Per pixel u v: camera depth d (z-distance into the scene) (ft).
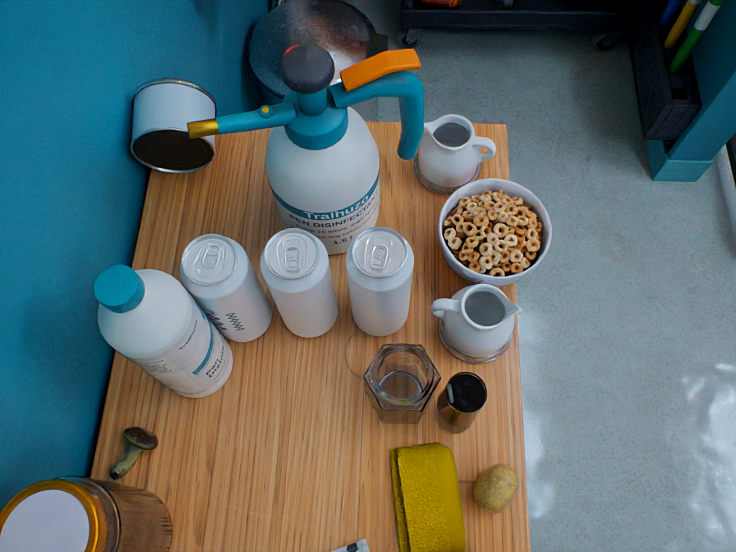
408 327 2.452
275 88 4.330
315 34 4.381
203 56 3.615
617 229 5.562
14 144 1.832
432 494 2.167
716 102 4.724
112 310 1.671
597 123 5.994
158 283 1.793
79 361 2.253
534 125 6.002
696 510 4.665
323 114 1.964
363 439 2.293
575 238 5.538
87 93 2.260
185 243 2.614
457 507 2.153
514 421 2.305
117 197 2.530
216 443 2.299
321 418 2.325
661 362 5.097
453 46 6.391
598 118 6.016
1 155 1.772
